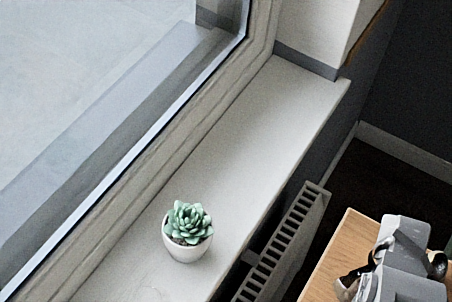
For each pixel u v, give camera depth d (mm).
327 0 1093
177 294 904
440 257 987
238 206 1014
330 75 1218
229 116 1138
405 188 2120
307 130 1136
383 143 2187
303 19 1154
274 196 1036
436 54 1815
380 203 2069
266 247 1223
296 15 1156
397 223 644
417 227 634
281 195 1316
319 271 1063
